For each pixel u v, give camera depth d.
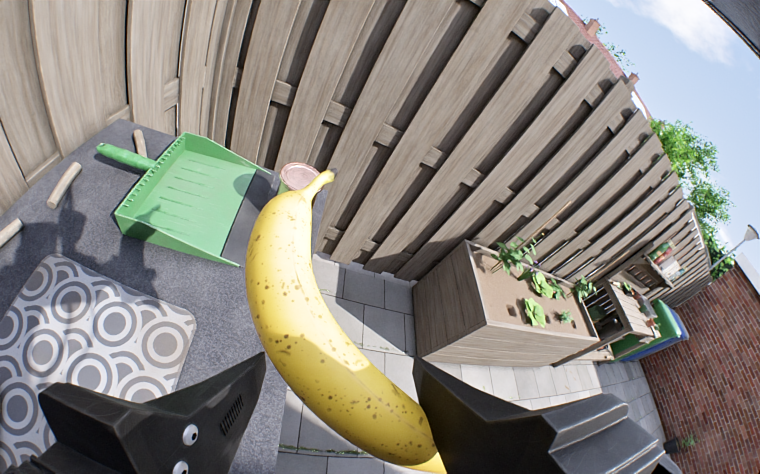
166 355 0.247
